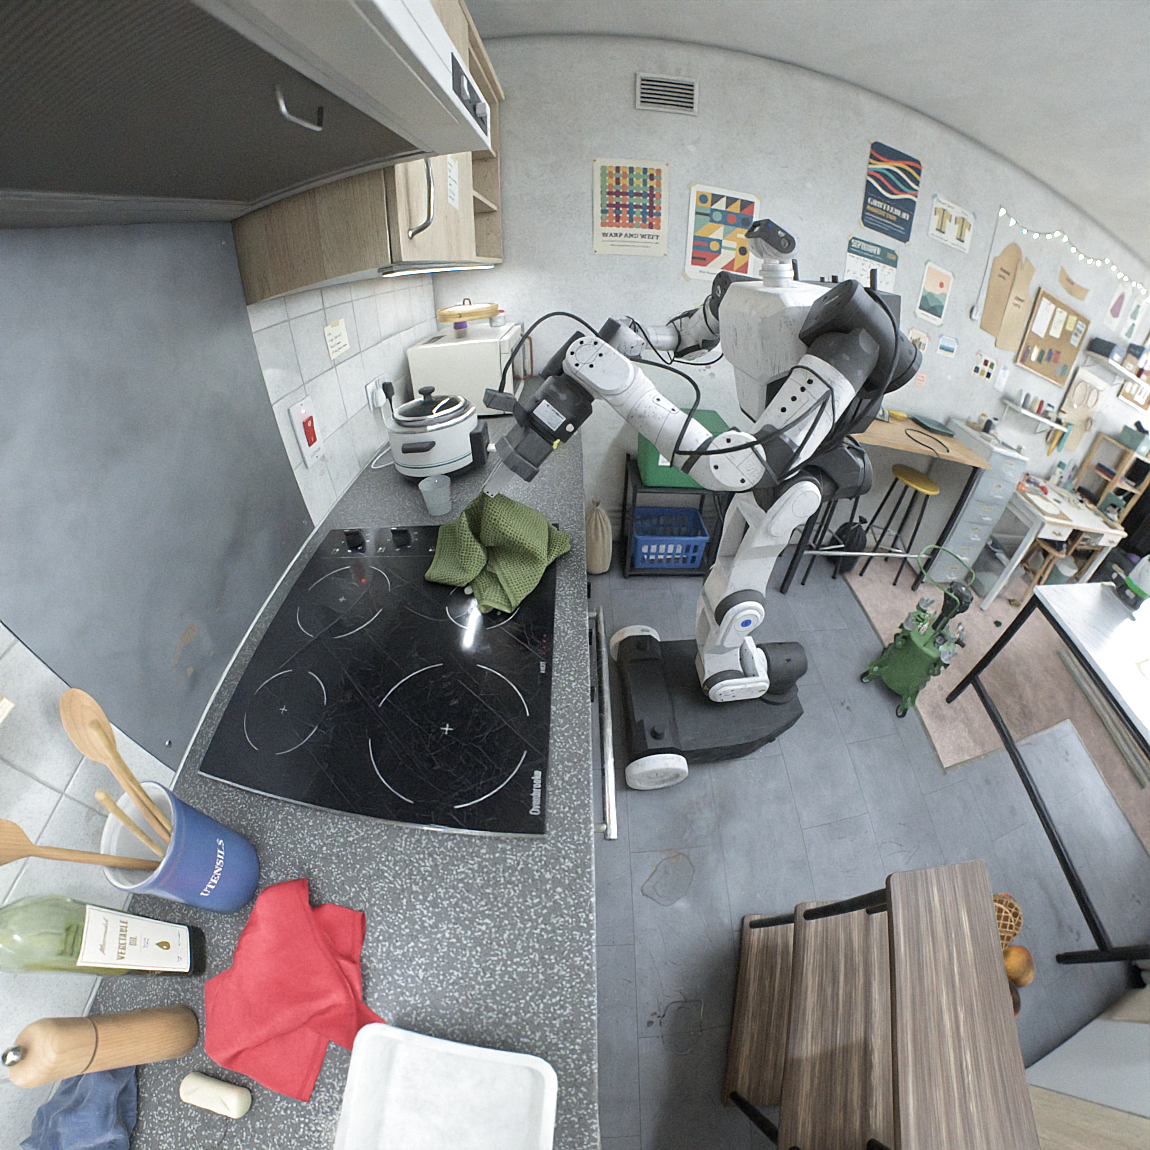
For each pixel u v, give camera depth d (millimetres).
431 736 478
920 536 2012
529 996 264
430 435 847
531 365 1436
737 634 1025
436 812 405
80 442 246
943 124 676
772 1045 589
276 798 389
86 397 242
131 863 198
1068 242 804
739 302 591
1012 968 503
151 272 277
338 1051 192
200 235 331
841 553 1803
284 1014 192
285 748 443
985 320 1234
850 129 813
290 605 642
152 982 180
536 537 696
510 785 435
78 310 199
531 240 1287
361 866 351
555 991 269
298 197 382
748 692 1232
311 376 742
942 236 1024
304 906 289
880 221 1062
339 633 598
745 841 1113
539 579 672
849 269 1250
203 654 481
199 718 454
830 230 1147
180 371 385
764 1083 509
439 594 667
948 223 972
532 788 433
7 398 151
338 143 262
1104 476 1457
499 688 535
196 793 372
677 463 558
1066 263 876
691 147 990
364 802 405
